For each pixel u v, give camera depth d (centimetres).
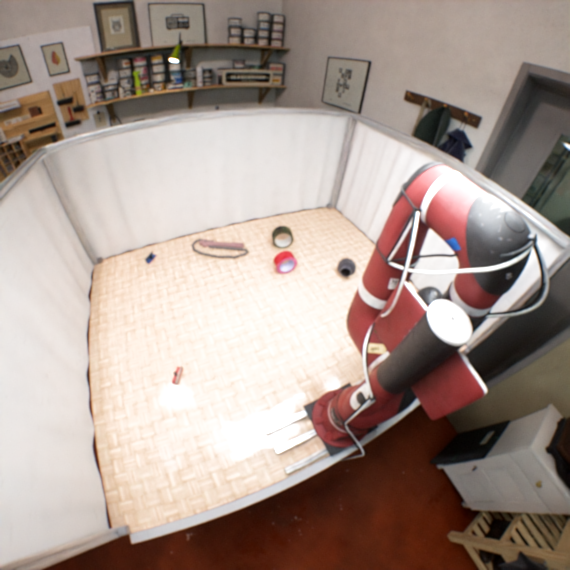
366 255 139.8
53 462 40.4
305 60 178.8
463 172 79.2
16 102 118.0
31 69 116.9
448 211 29.7
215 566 89.2
